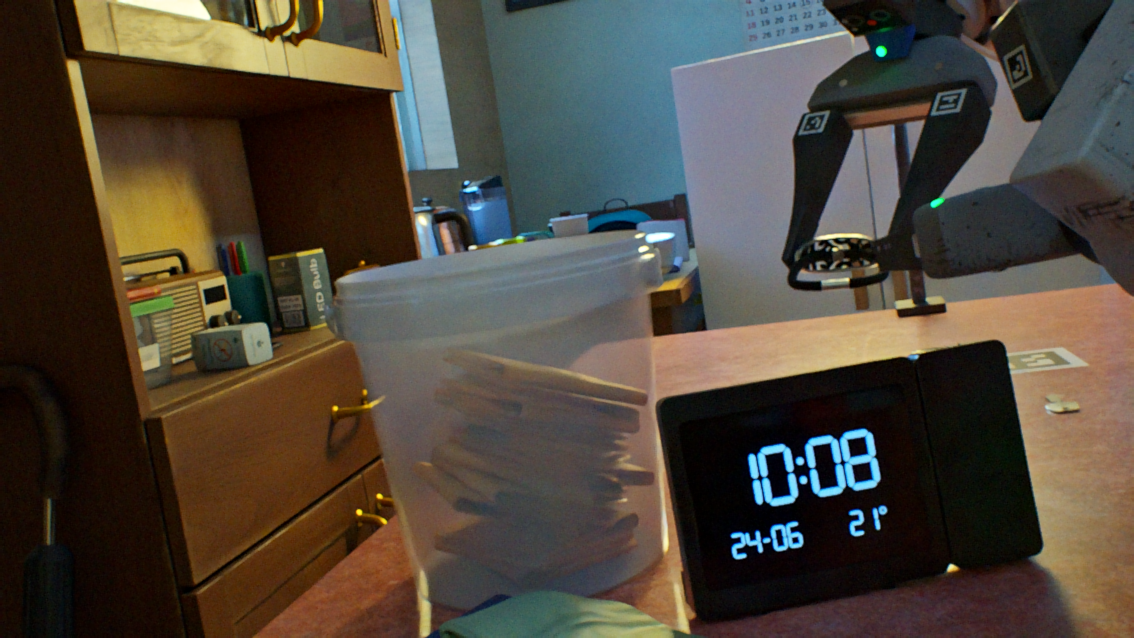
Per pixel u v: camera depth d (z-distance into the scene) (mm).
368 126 1783
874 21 685
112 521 1079
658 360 1361
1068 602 531
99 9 1039
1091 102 334
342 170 1805
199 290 1490
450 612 638
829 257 680
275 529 1255
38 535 1101
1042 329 1187
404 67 2941
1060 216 352
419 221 2151
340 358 1434
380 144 1783
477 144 3145
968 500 579
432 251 2161
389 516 1537
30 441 1086
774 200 2038
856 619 546
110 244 1042
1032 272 1840
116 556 1084
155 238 1570
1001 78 1810
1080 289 1402
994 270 432
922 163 645
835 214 1986
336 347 1426
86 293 1047
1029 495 583
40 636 1020
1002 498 581
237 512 1158
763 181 2042
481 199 2470
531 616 522
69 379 1066
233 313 1541
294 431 1294
